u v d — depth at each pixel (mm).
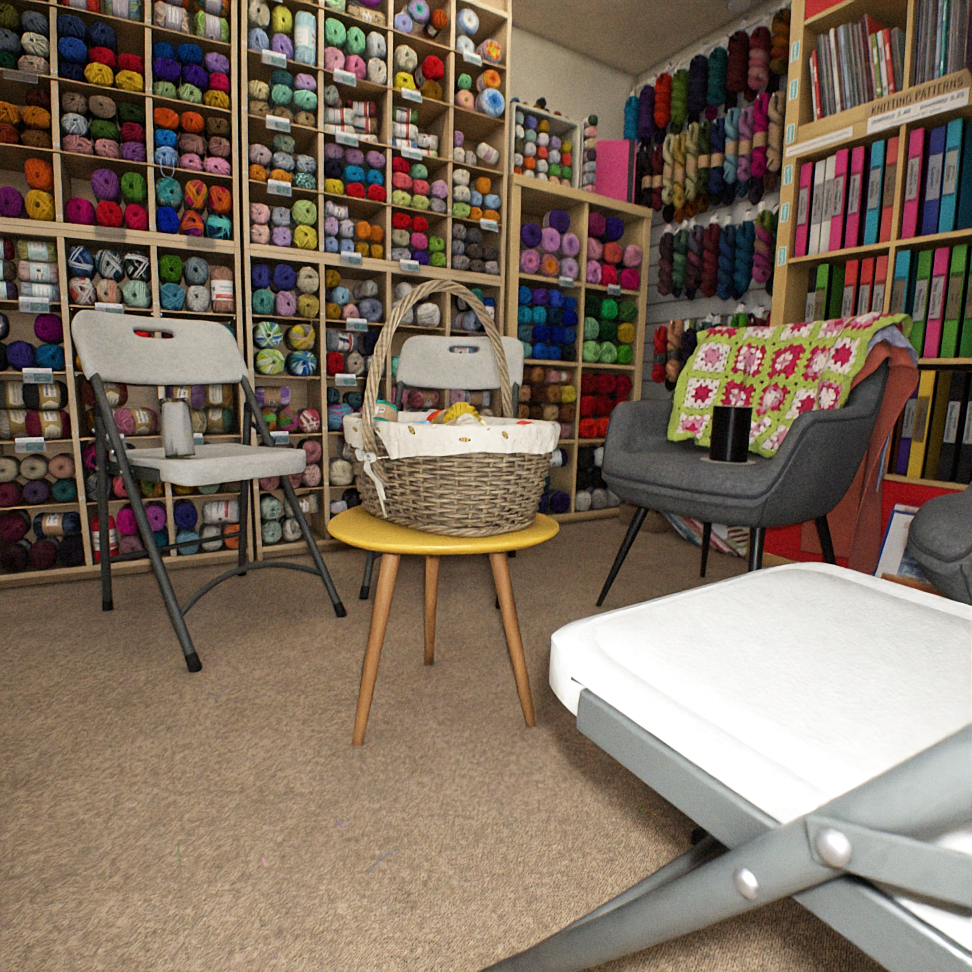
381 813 811
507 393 1108
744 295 2461
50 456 1798
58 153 1501
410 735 1004
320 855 729
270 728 1008
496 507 885
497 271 2271
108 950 575
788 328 1628
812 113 1844
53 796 802
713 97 2318
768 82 2195
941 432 1634
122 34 1572
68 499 1664
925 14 1463
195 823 772
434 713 1077
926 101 1479
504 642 1394
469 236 2202
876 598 496
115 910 625
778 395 1576
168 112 1606
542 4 2343
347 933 619
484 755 954
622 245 2735
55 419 1626
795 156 1833
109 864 690
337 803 828
